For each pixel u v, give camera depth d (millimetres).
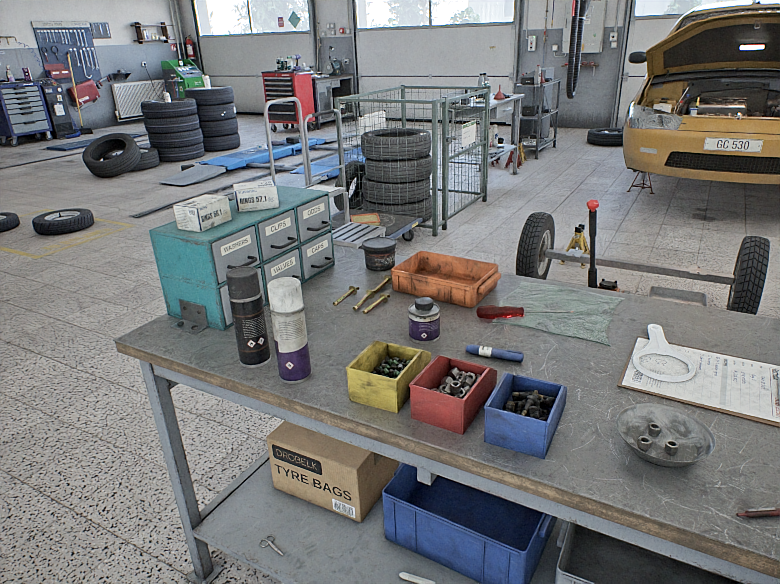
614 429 992
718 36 4166
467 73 9689
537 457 933
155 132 7570
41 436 2364
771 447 936
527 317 1387
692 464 906
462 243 4360
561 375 1152
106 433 2368
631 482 875
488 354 1214
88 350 3020
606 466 909
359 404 1084
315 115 4075
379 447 1092
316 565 1489
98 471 2158
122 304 3542
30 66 9863
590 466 910
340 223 4307
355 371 1059
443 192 4542
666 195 5400
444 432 1000
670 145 4292
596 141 7782
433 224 4491
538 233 3242
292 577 1458
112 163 6809
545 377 1147
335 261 1781
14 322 3360
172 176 6685
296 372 1145
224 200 1390
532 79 6897
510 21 9037
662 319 1357
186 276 1366
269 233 1456
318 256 1666
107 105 11222
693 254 3991
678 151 4268
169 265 1382
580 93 8994
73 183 6735
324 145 8525
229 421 2415
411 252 4217
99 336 3162
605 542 1519
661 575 1422
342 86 10802
